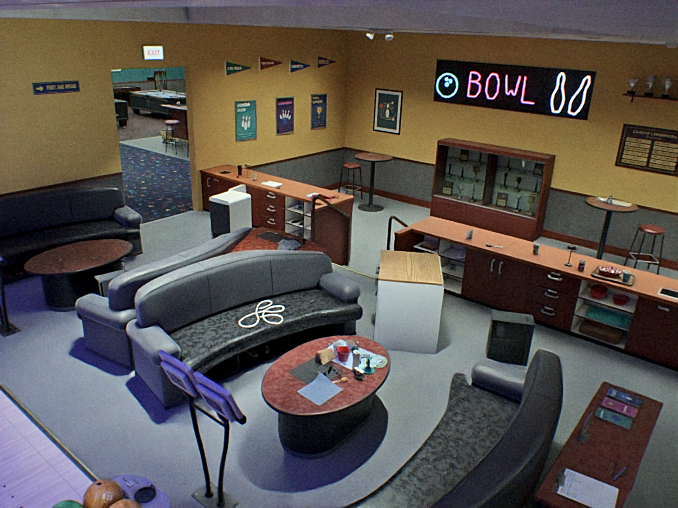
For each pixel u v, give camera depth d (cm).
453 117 1035.7
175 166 1243.4
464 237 660.6
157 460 398.5
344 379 411.1
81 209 731.6
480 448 360.9
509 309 629.3
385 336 547.3
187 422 439.0
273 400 386.1
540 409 325.0
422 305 530.3
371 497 318.6
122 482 322.8
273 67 993.0
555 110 913.5
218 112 923.1
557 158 934.9
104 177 791.5
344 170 1238.5
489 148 964.3
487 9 154.4
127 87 2058.9
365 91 1144.3
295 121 1075.9
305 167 1135.6
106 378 488.9
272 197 823.0
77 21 703.1
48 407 447.8
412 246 699.9
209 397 311.2
